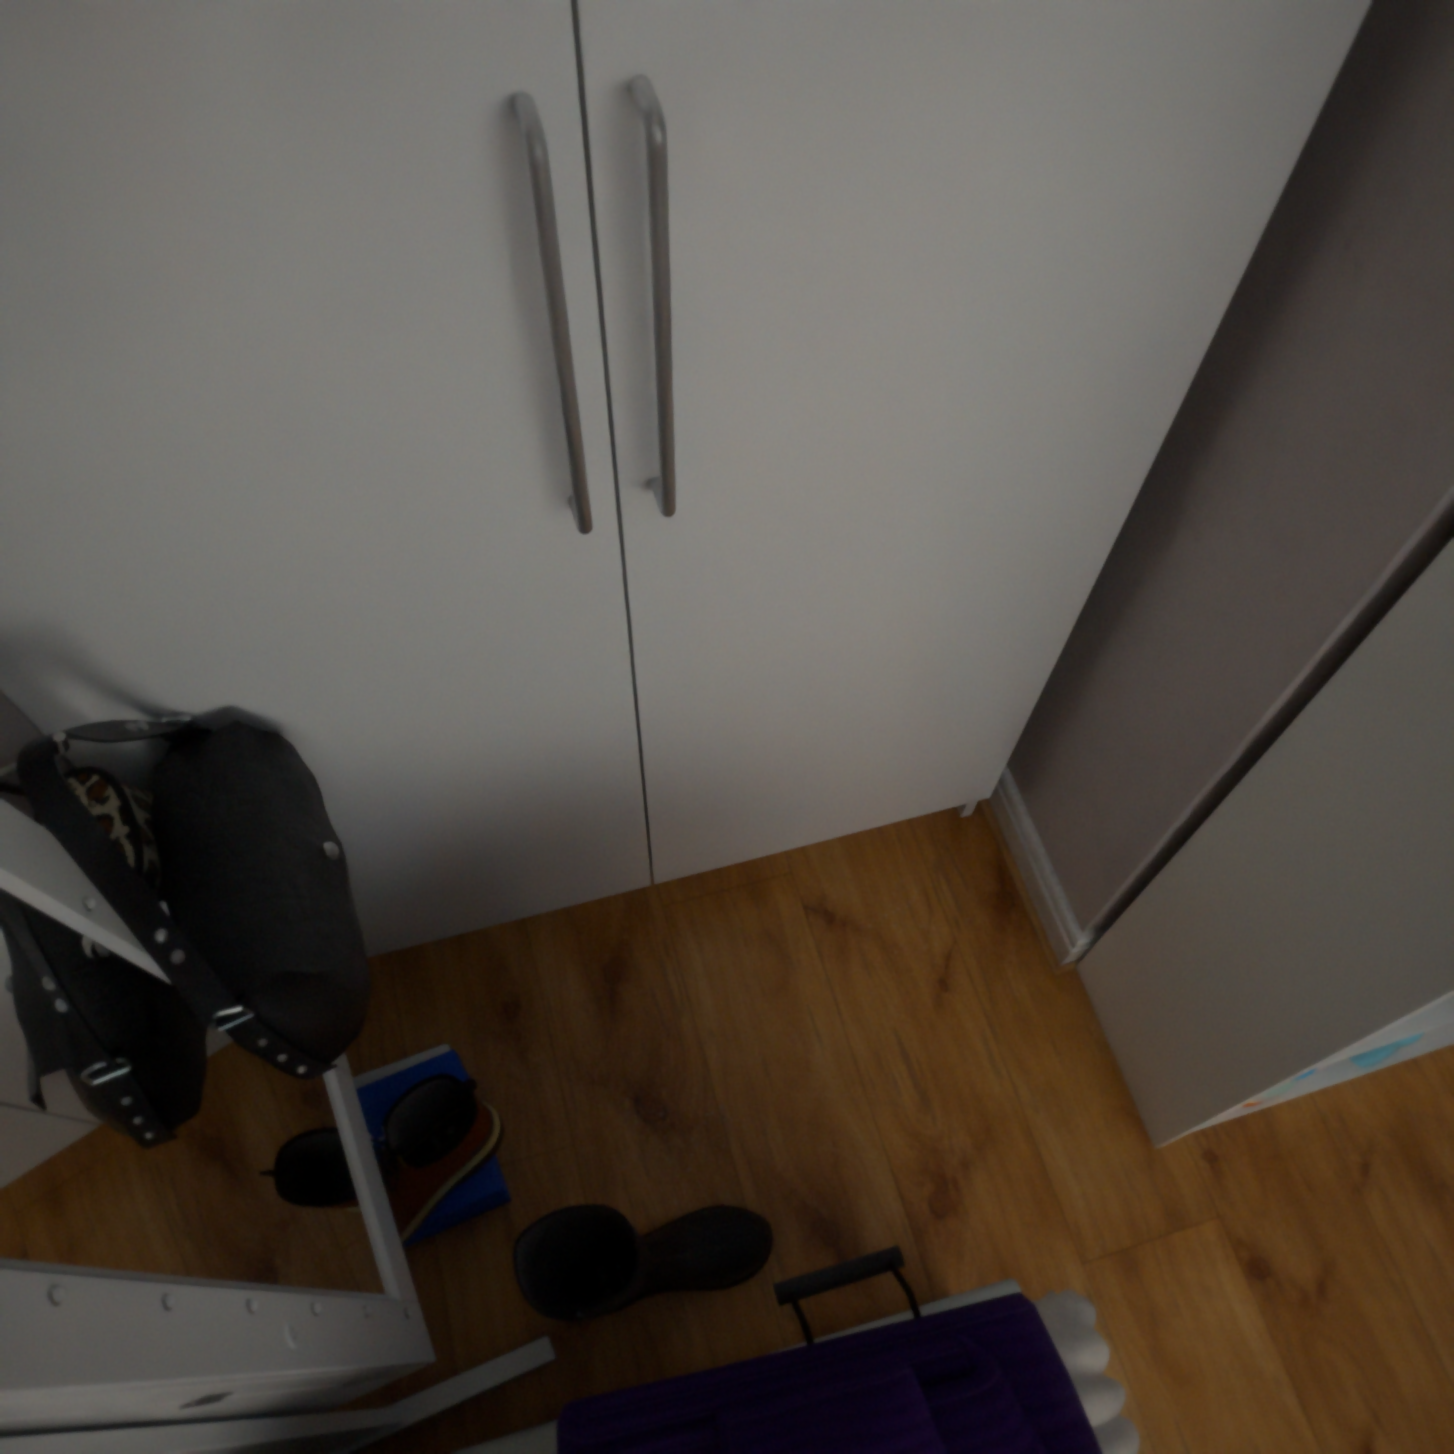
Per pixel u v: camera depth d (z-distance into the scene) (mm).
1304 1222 1489
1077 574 1199
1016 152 726
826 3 609
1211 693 1143
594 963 1646
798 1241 1470
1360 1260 1466
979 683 1350
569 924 1674
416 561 899
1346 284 840
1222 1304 1439
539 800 1293
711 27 603
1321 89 745
